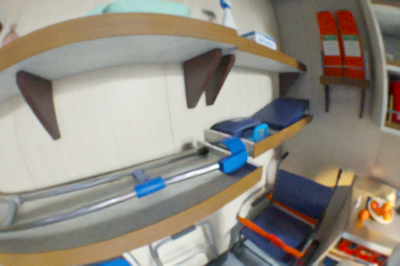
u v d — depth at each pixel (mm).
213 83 542
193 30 260
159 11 223
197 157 534
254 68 760
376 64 289
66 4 201
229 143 381
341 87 622
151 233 217
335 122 720
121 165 468
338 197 732
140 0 192
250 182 357
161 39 256
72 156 358
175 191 352
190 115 589
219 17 557
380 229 215
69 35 134
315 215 713
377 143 447
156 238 225
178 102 548
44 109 225
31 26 143
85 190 341
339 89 639
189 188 361
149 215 271
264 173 1072
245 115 785
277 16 811
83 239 179
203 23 268
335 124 722
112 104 413
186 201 313
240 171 414
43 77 211
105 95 393
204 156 537
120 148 456
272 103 850
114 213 268
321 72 614
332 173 782
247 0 630
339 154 723
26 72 127
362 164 560
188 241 753
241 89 728
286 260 559
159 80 486
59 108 307
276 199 1011
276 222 873
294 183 854
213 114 655
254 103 813
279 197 982
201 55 419
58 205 253
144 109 480
